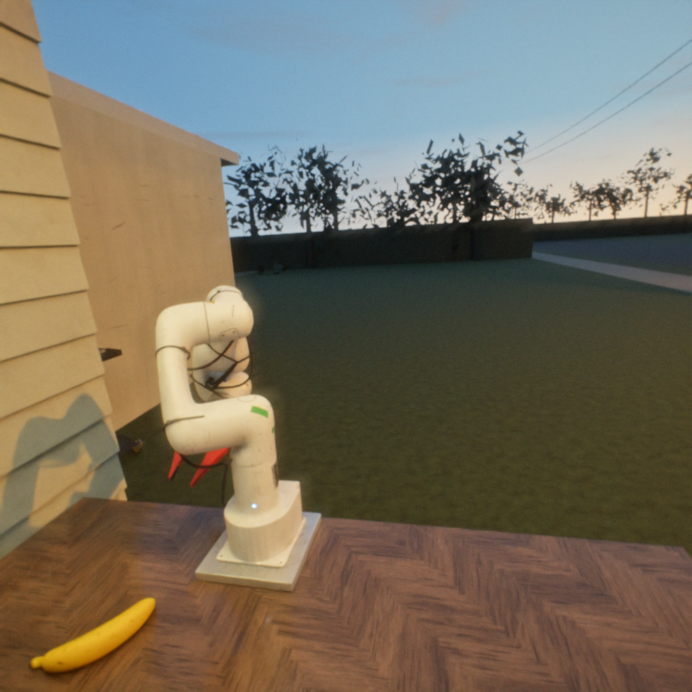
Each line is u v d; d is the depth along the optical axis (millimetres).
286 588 676
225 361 897
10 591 713
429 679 531
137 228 3587
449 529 797
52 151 996
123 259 3413
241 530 703
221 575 698
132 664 574
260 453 701
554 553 723
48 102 987
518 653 556
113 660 581
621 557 705
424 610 629
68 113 2912
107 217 3250
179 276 4184
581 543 742
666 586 644
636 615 600
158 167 3888
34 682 558
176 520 874
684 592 632
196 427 657
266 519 715
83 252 3016
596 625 588
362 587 677
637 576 666
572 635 576
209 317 754
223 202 5133
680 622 585
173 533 834
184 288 4267
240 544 711
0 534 848
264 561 714
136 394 3534
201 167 4640
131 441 2845
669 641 560
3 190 872
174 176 4134
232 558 726
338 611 636
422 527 807
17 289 895
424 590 664
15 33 912
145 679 553
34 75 945
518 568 696
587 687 510
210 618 638
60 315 1004
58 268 1000
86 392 1078
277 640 596
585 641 567
